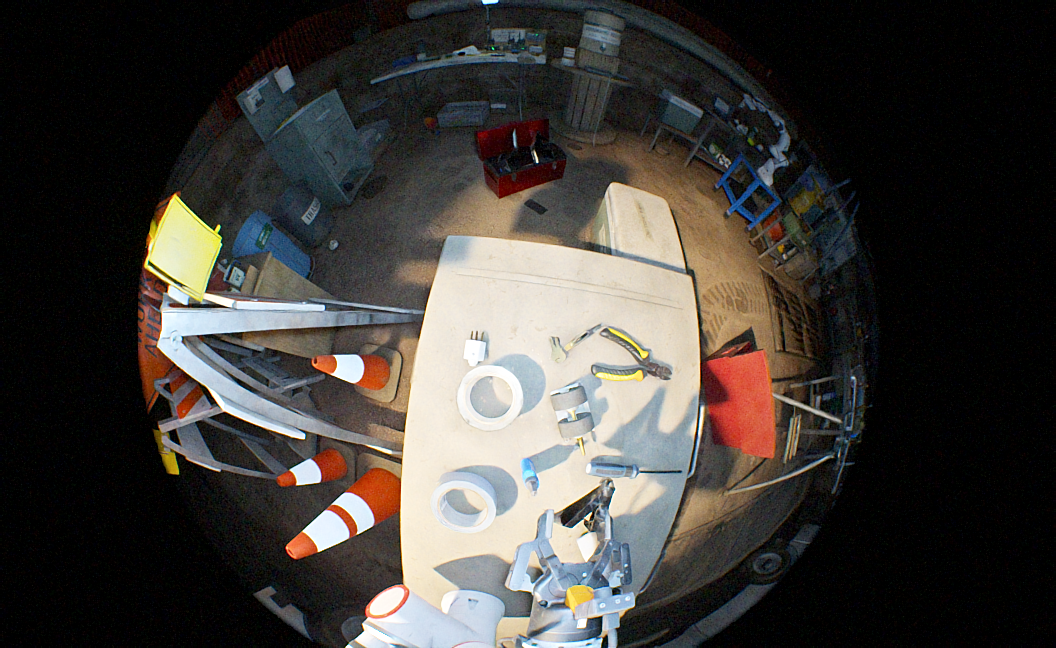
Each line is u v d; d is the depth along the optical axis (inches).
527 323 16.72
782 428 29.38
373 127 56.43
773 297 46.81
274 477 19.76
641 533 11.92
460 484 12.13
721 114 32.83
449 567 11.32
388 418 39.16
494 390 15.50
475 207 51.76
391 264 47.77
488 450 14.40
